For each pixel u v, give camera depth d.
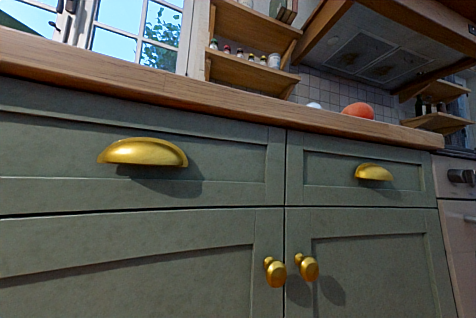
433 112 1.375
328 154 0.317
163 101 0.209
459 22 0.862
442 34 0.851
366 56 1.049
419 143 0.364
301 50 0.982
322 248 0.284
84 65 0.174
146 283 0.195
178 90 0.202
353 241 0.309
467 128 2.010
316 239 0.282
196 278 0.212
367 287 0.305
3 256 0.158
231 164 0.247
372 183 0.347
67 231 0.172
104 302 0.181
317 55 1.044
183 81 0.206
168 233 0.201
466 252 0.396
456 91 1.406
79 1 0.812
